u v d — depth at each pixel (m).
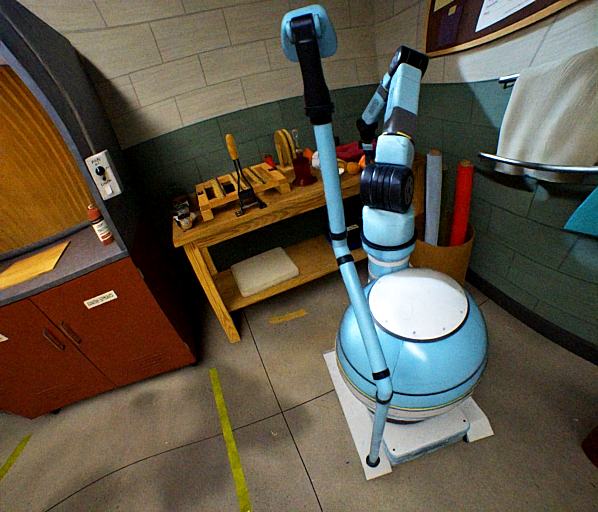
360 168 1.514
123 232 1.131
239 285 1.751
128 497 1.056
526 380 1.097
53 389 1.326
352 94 1.768
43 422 1.444
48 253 1.315
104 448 1.247
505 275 1.370
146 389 1.533
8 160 1.220
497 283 1.446
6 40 0.718
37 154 1.240
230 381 1.504
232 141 1.161
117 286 1.175
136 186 1.600
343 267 0.577
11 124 1.164
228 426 1.273
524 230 1.175
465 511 0.833
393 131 0.746
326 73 1.642
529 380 1.095
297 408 1.297
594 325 1.064
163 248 1.819
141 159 1.557
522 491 0.855
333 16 1.461
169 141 1.565
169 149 1.589
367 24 1.541
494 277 1.457
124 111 1.384
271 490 0.987
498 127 1.118
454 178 1.523
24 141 1.203
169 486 1.059
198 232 1.274
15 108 1.136
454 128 1.361
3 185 1.253
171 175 1.672
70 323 1.173
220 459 1.132
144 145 1.523
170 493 1.036
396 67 0.802
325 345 1.583
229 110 1.591
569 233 1.012
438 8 1.165
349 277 0.567
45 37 0.941
